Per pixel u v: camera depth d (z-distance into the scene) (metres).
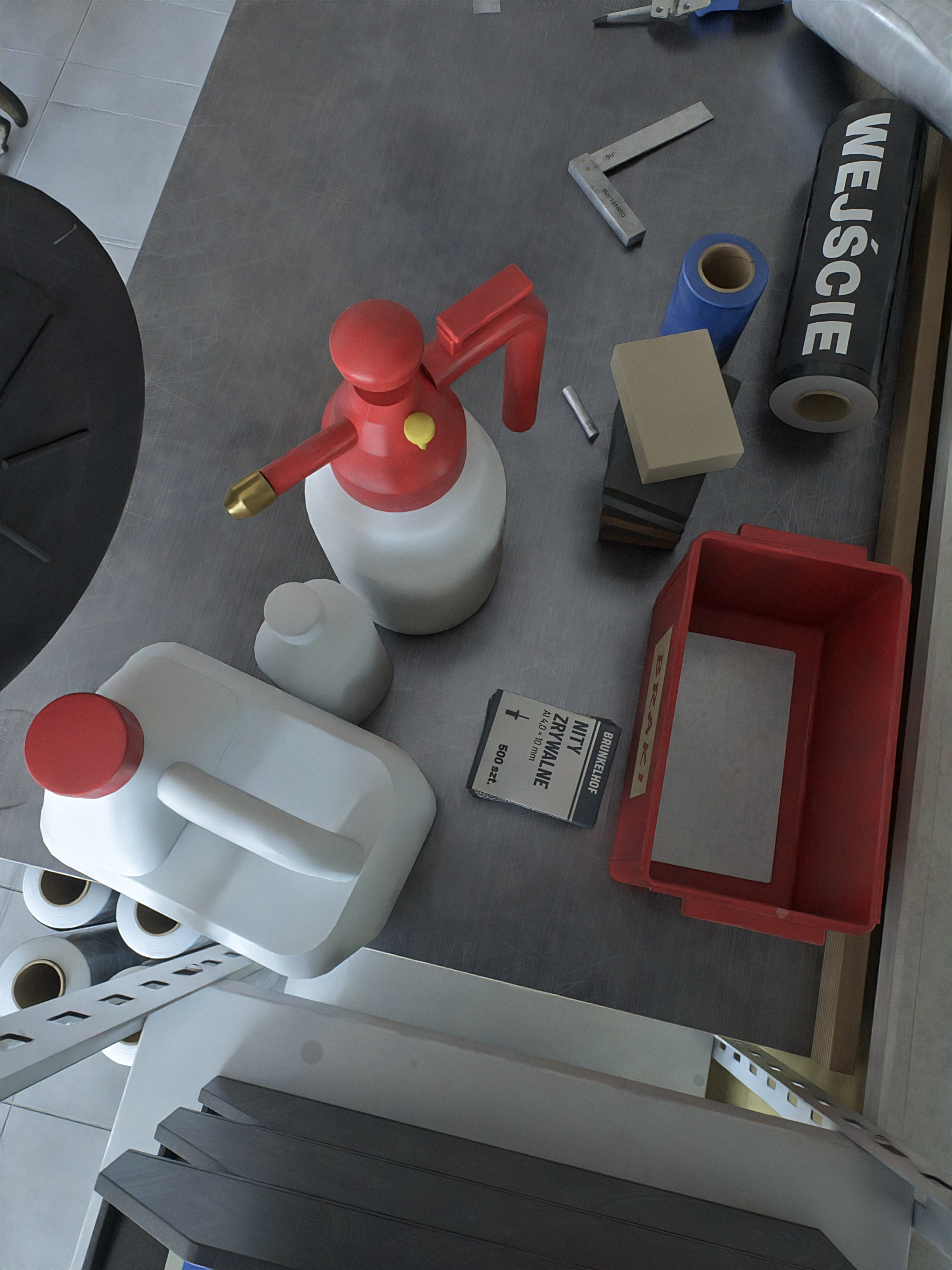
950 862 0.598
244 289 0.780
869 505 0.733
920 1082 0.564
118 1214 0.362
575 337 0.770
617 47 0.850
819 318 0.687
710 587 0.665
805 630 0.701
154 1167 0.358
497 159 0.817
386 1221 0.360
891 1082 0.563
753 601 0.674
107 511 0.438
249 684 0.490
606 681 0.694
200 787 0.409
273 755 0.473
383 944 0.644
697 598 0.695
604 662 0.698
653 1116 0.494
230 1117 0.451
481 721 0.685
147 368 0.760
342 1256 0.322
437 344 0.460
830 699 0.656
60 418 0.383
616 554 0.720
